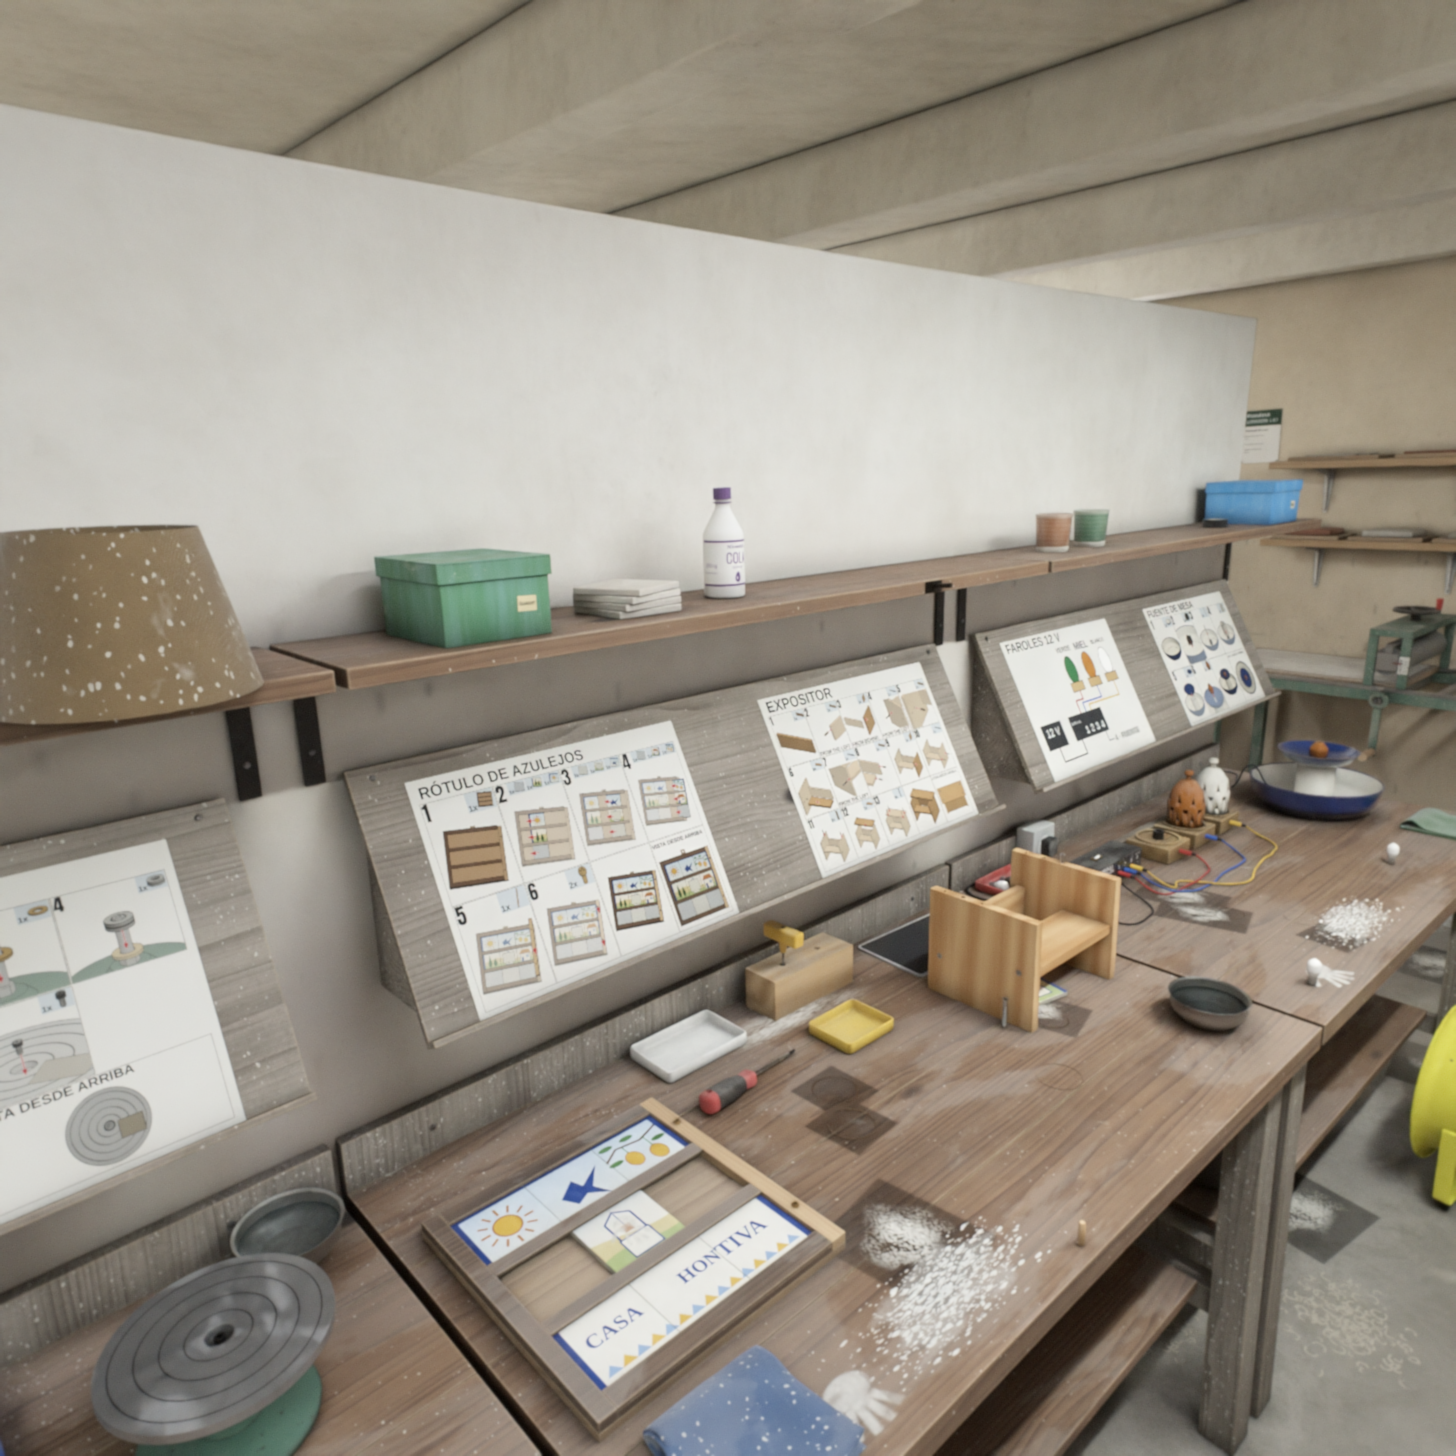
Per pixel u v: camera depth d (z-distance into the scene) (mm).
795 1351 1065
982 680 2082
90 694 808
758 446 1598
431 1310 1156
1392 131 2828
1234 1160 1701
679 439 1492
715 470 1547
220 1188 1225
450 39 2125
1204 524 2471
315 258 1121
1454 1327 2069
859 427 1745
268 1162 1259
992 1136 1387
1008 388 2012
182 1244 1184
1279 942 1912
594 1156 1339
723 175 3149
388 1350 1082
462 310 1241
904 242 3998
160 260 1027
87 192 980
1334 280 4062
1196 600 2656
